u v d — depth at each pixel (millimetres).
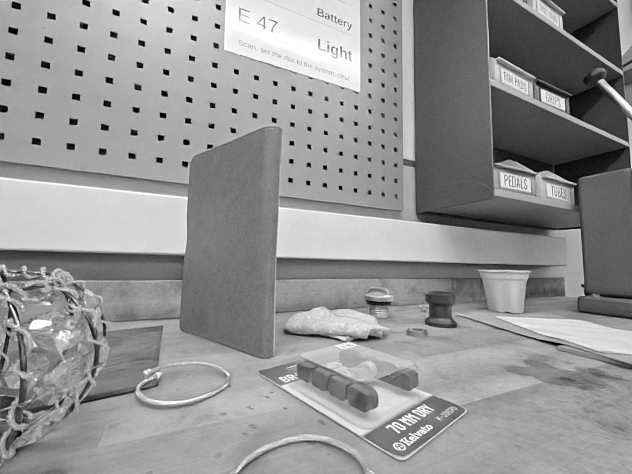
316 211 538
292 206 574
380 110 672
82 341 174
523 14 648
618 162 841
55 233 370
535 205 612
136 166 448
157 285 443
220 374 235
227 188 336
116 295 419
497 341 358
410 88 743
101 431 155
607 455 144
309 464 133
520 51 760
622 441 156
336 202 601
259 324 280
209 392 196
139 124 454
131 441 147
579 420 177
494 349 323
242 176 319
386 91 685
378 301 486
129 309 425
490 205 622
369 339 354
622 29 1404
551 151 867
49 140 404
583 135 758
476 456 141
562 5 864
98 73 435
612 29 872
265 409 181
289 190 557
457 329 420
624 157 831
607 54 878
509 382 232
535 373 253
